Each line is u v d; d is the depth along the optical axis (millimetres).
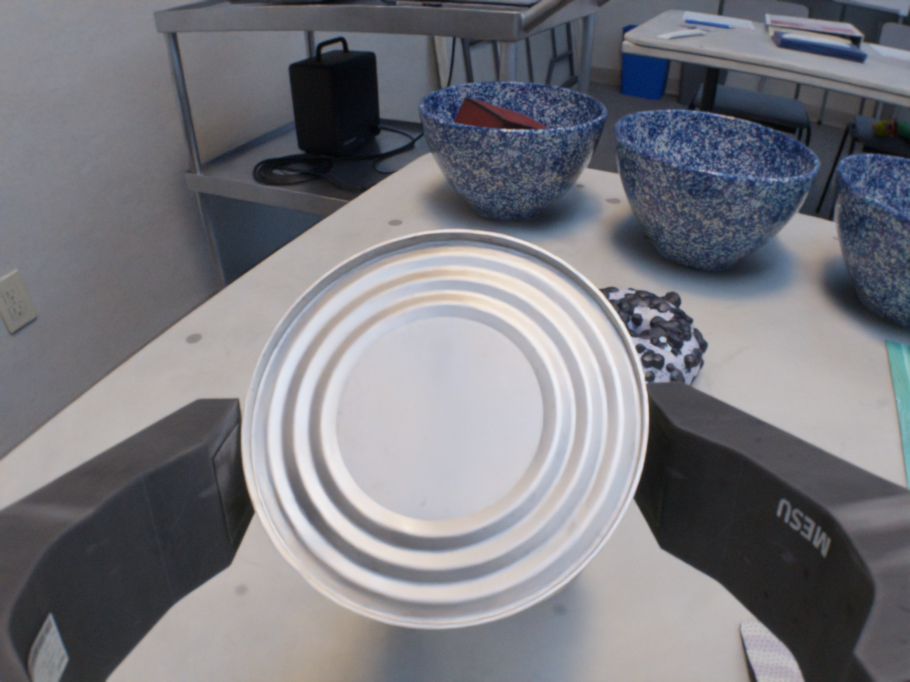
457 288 123
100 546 79
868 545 66
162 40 1231
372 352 121
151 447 97
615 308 334
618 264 443
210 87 1405
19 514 75
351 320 124
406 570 103
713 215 375
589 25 1110
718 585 233
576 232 484
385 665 209
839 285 424
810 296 411
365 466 112
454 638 218
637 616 224
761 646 207
